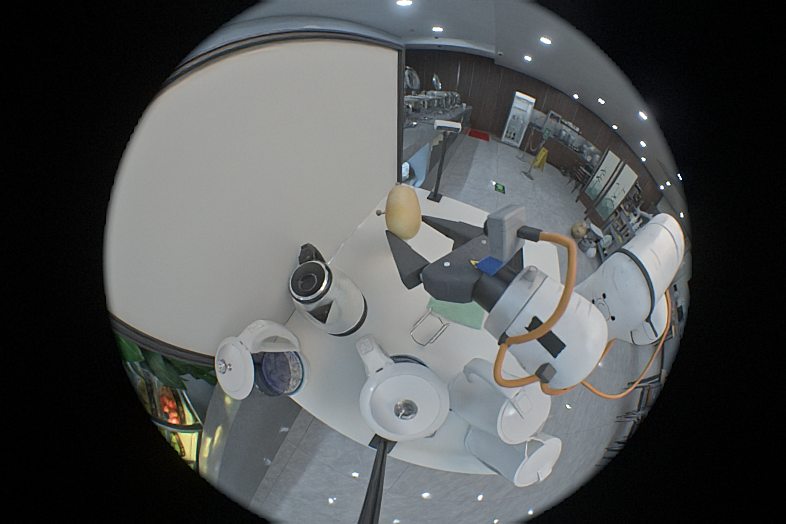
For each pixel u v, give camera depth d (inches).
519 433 4.83
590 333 2.31
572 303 3.10
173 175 2.80
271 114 6.78
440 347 16.30
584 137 88.51
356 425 11.56
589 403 22.26
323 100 9.56
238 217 8.48
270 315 14.44
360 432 11.12
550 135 113.49
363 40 6.66
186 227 4.82
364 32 42.73
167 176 2.42
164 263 3.56
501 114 137.84
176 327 4.36
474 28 29.34
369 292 19.72
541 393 6.09
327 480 18.12
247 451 10.16
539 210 81.58
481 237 7.50
